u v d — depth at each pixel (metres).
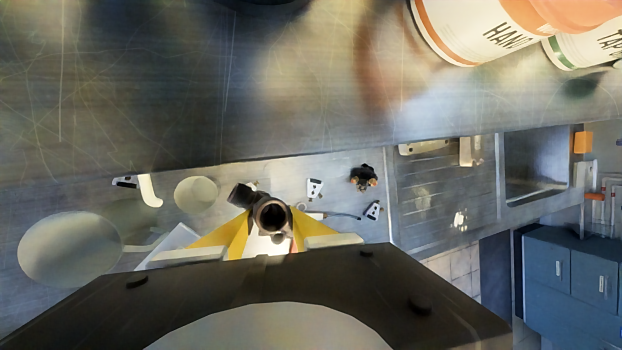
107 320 0.051
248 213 0.182
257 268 0.060
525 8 0.071
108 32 0.062
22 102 0.056
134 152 0.065
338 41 0.086
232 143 0.075
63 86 0.059
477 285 2.110
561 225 2.232
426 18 0.093
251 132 0.077
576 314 1.831
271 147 0.079
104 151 0.063
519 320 2.391
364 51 0.091
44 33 0.057
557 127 0.954
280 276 0.069
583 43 0.120
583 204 1.876
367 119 0.093
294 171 0.512
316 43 0.083
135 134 0.065
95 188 0.386
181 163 0.070
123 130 0.064
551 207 0.906
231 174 0.464
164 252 0.090
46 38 0.057
